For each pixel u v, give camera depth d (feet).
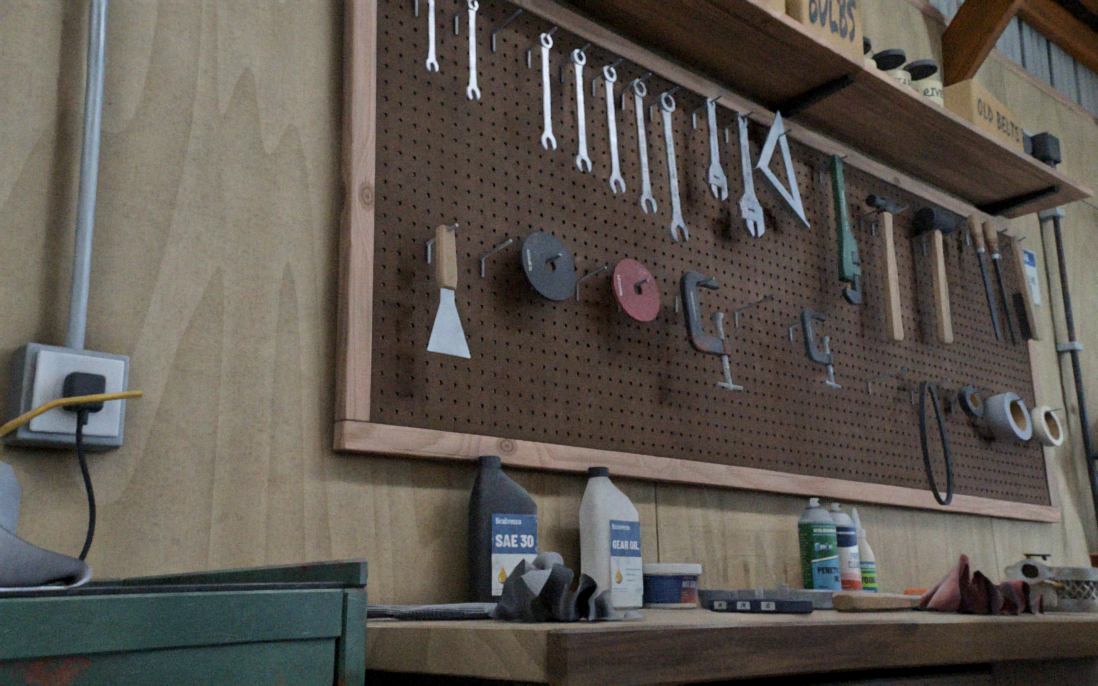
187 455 4.014
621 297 5.545
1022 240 9.864
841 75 6.972
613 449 5.514
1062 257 10.047
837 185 7.297
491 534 4.605
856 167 7.834
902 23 8.976
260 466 4.206
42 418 3.529
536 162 5.513
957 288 8.621
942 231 8.204
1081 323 10.419
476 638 2.659
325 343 4.516
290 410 4.342
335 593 2.499
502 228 5.253
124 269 3.985
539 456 5.113
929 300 8.262
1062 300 10.220
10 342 3.677
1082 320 10.449
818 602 5.204
